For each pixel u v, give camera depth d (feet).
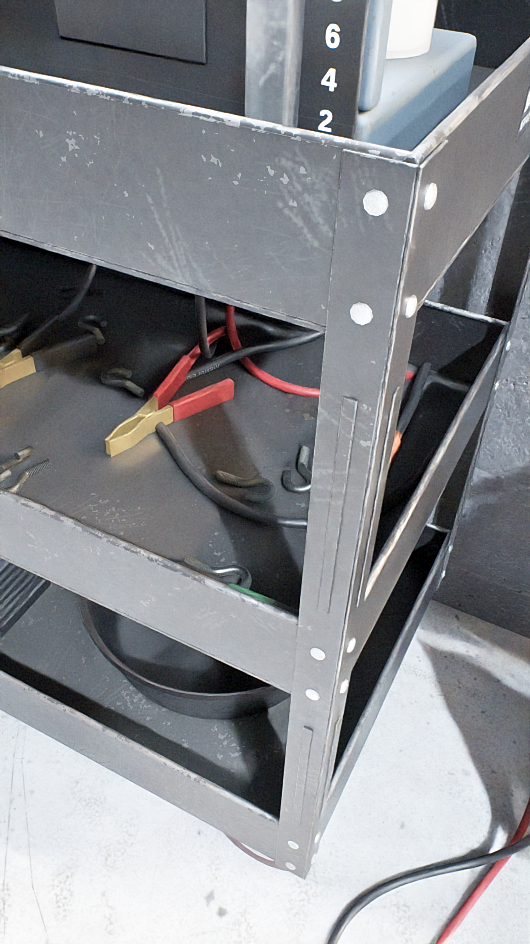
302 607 1.689
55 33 1.337
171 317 3.183
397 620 3.397
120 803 3.297
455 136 1.123
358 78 1.147
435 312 2.801
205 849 3.169
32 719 2.940
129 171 1.219
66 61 1.359
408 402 2.732
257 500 2.400
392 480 2.509
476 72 2.214
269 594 2.159
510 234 2.518
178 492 2.443
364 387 1.250
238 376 2.899
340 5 1.099
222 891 3.055
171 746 2.945
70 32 1.315
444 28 2.239
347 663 1.842
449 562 3.904
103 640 3.000
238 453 2.584
